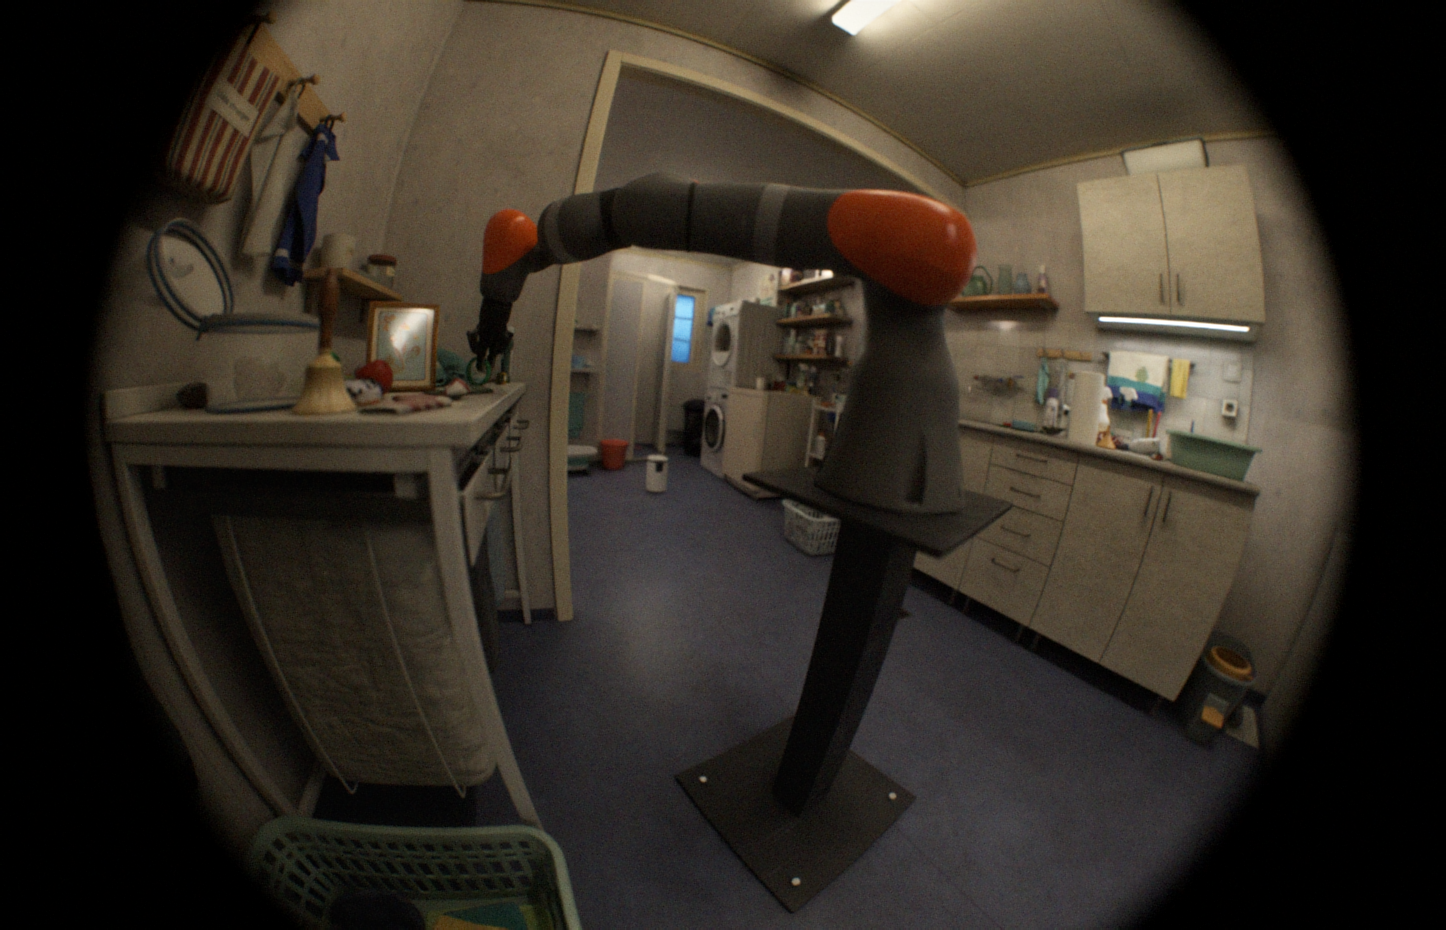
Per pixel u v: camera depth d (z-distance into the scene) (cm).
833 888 45.3
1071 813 47.1
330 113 38.4
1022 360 173.9
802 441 325.8
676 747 85.1
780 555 217.7
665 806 66.1
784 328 368.6
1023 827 48.9
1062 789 55.3
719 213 50.1
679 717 96.4
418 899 27.4
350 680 32.8
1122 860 27.9
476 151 91.3
